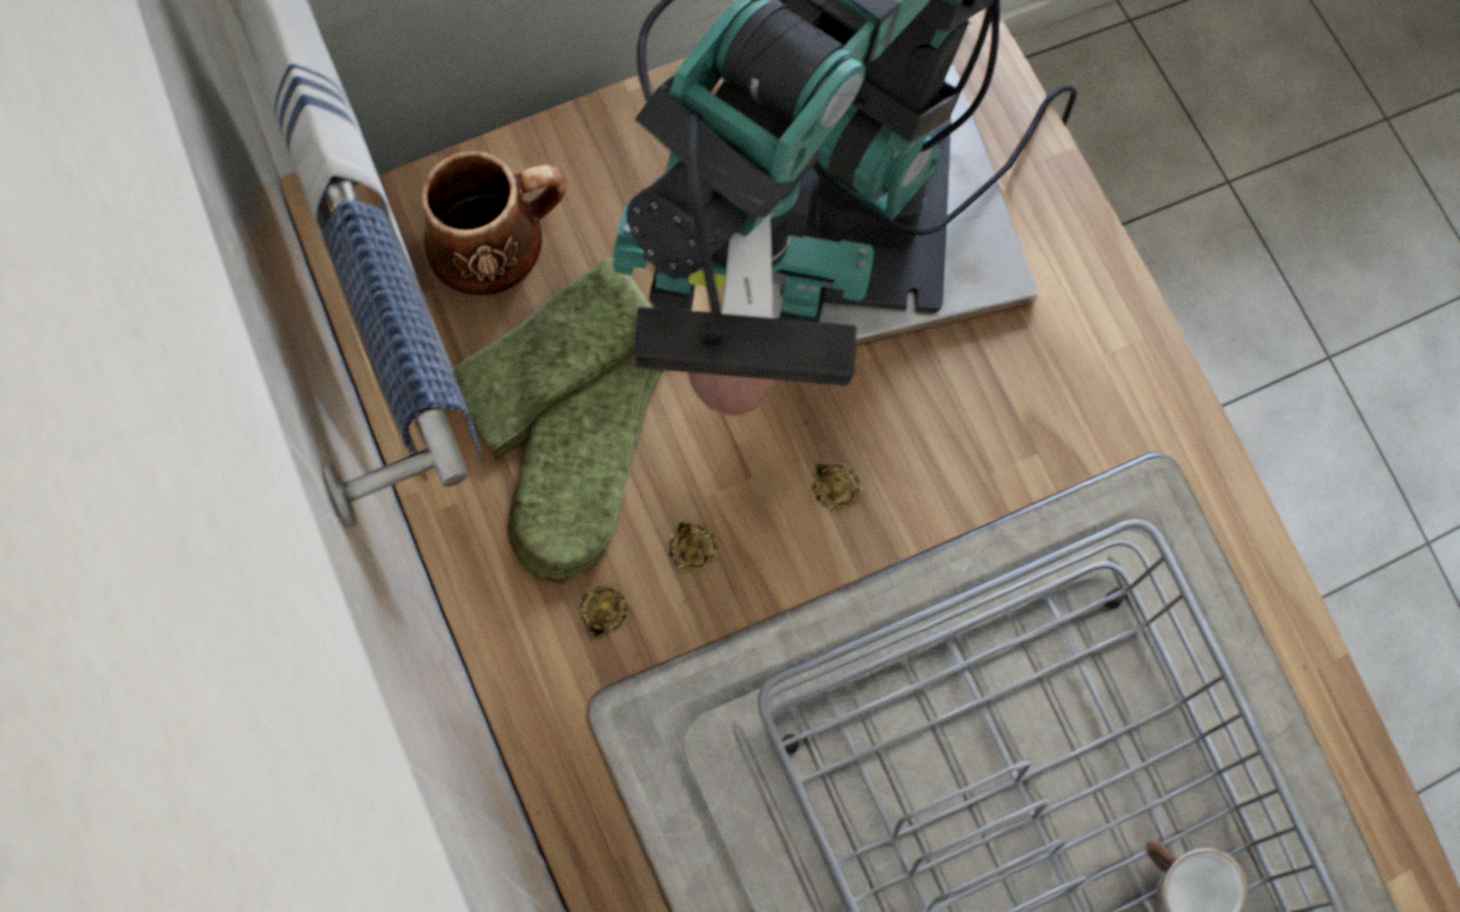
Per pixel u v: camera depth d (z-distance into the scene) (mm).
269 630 475
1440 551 2221
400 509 1245
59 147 437
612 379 1318
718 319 918
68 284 385
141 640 322
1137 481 1306
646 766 1241
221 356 608
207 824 312
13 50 418
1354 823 1218
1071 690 1262
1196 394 1331
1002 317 1353
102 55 588
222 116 1038
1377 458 2264
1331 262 2358
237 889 313
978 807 1234
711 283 911
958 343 1346
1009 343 1346
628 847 1225
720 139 955
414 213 1386
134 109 624
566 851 1166
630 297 1319
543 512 1292
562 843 1168
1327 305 2337
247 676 415
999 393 1333
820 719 1257
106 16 639
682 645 1272
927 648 1273
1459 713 2149
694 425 1326
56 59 483
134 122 610
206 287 641
